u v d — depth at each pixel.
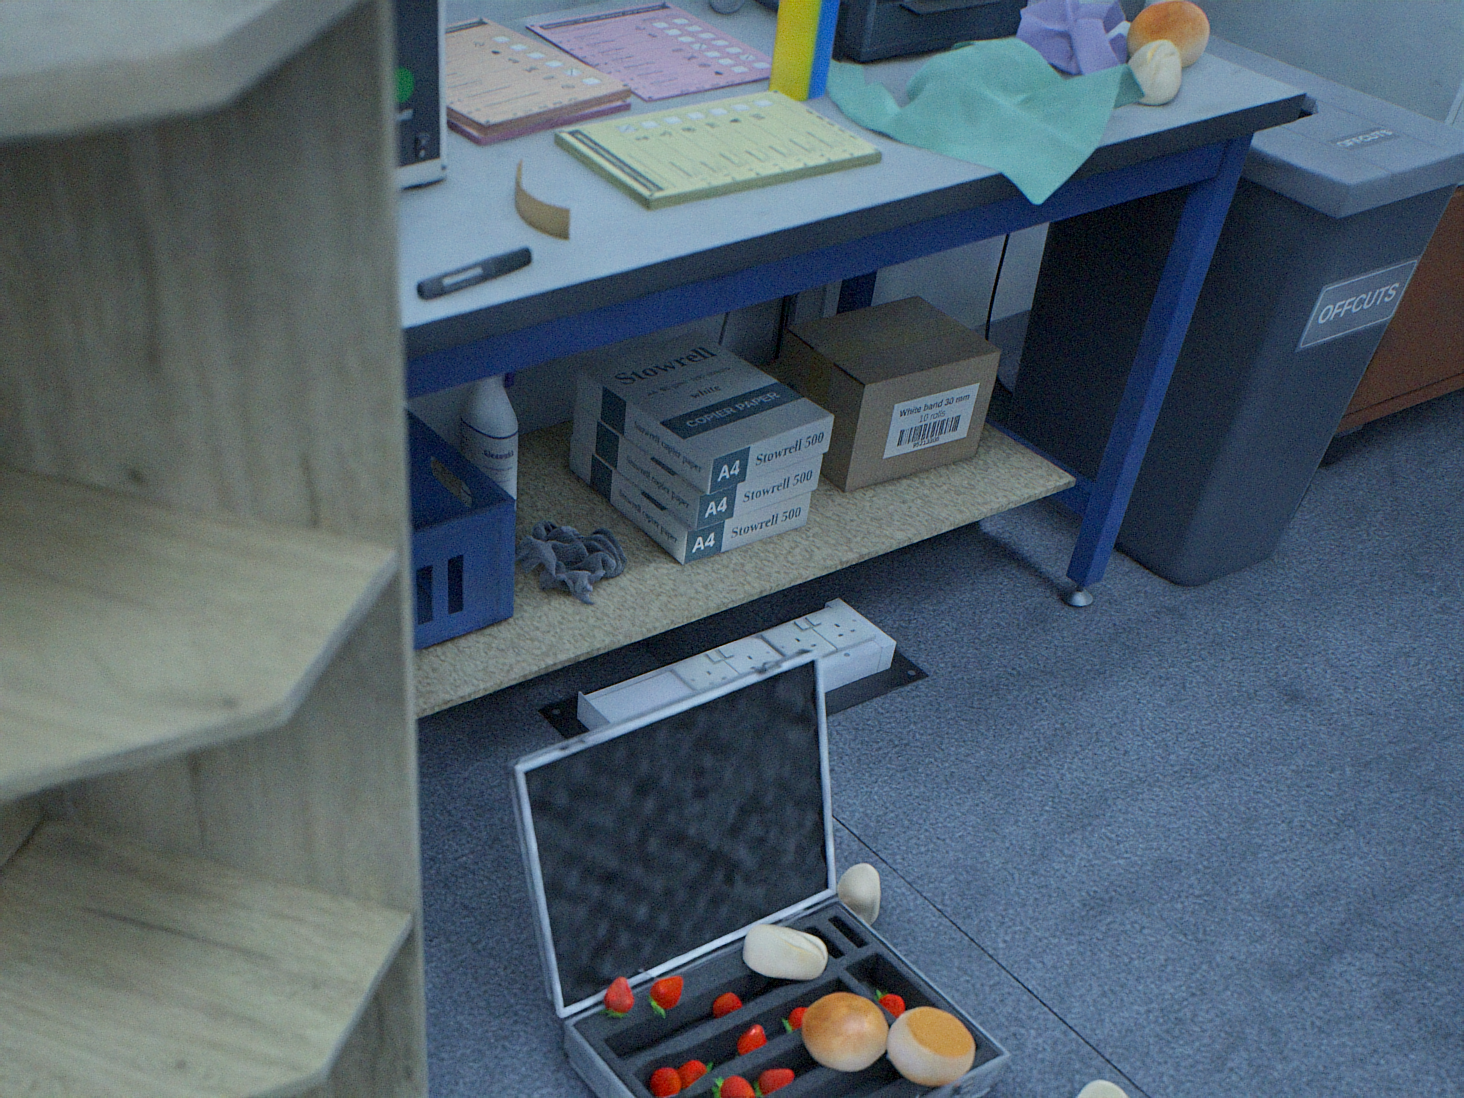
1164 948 1.955
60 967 1.356
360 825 1.343
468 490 2.246
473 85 1.841
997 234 1.843
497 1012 1.882
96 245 1.040
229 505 1.152
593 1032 1.783
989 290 2.847
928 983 1.837
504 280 1.556
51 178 1.017
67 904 1.406
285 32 0.782
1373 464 2.713
